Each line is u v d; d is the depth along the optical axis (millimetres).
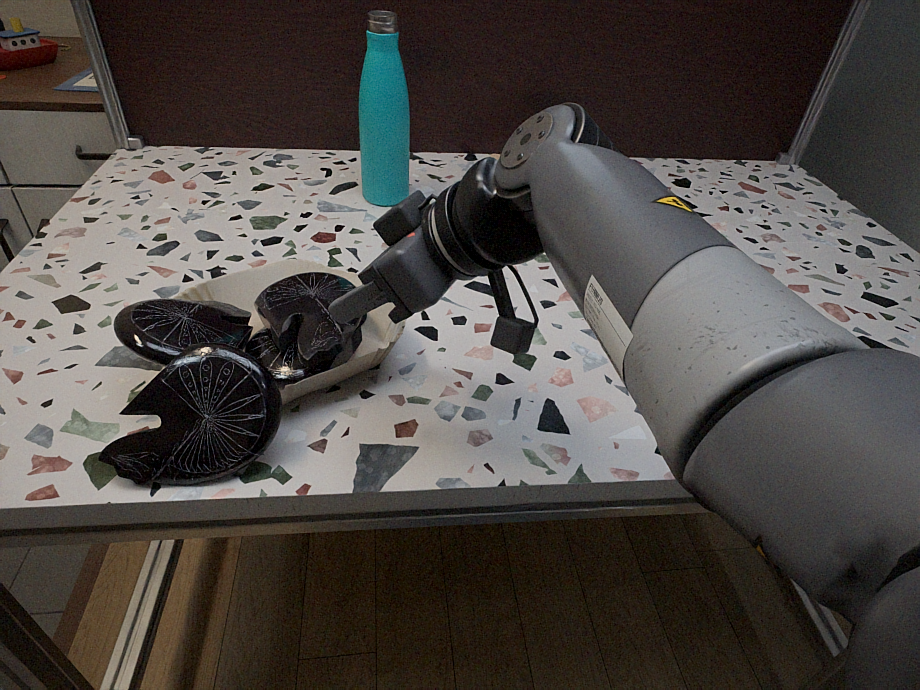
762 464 150
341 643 1149
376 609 1206
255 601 1202
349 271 724
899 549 116
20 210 1107
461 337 636
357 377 576
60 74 1106
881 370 148
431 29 917
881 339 684
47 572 1222
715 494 164
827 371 153
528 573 1289
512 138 358
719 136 1079
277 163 965
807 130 1073
